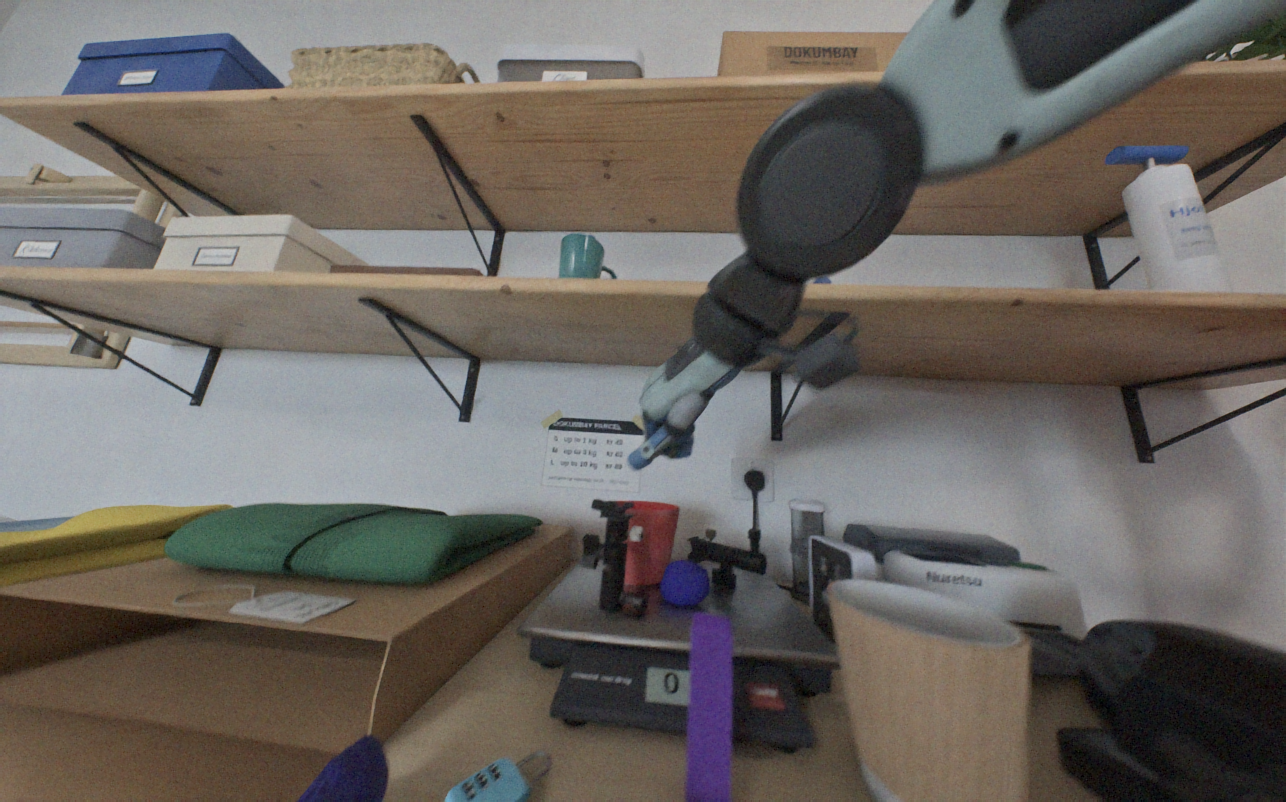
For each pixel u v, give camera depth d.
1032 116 0.112
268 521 0.305
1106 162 0.484
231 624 0.327
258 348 0.759
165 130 0.592
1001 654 0.166
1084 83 0.105
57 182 0.887
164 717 0.215
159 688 0.239
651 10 0.927
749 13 0.898
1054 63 0.112
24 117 0.585
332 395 0.732
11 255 0.523
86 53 0.617
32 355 0.788
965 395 0.638
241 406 0.741
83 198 0.919
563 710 0.228
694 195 0.654
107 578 0.267
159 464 0.724
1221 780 0.097
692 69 0.868
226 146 0.616
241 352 0.772
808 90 0.463
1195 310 0.357
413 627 0.228
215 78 0.579
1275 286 0.642
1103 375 0.567
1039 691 0.309
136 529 0.428
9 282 0.492
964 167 0.126
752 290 0.183
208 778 0.178
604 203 0.690
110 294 0.511
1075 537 0.572
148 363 0.784
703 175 0.609
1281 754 0.146
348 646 0.304
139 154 0.647
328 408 0.725
